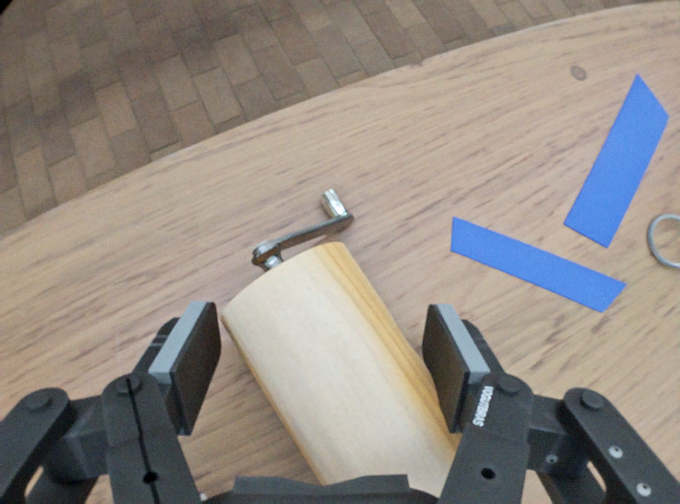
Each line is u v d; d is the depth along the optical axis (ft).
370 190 0.559
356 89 0.590
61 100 3.693
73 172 3.544
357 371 0.346
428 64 0.611
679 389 0.540
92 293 0.497
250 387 0.492
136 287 0.504
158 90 3.795
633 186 0.599
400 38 4.152
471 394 0.306
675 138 0.633
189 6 4.031
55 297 0.492
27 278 0.493
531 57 0.635
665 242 0.587
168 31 3.942
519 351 0.530
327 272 0.371
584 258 0.567
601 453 0.233
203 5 4.046
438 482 0.334
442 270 0.544
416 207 0.559
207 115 3.782
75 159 3.571
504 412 0.264
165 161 0.542
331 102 0.582
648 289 0.567
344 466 0.342
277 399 0.370
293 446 0.482
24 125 3.600
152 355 0.326
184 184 0.537
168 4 4.021
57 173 3.529
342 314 0.359
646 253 0.579
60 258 0.502
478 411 0.263
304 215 0.543
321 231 0.495
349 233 0.543
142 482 0.183
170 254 0.516
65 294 0.494
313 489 0.212
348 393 0.342
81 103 3.694
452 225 0.558
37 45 3.801
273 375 0.362
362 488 0.214
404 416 0.345
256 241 0.530
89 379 0.476
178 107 3.765
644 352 0.546
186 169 0.542
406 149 0.577
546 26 0.655
